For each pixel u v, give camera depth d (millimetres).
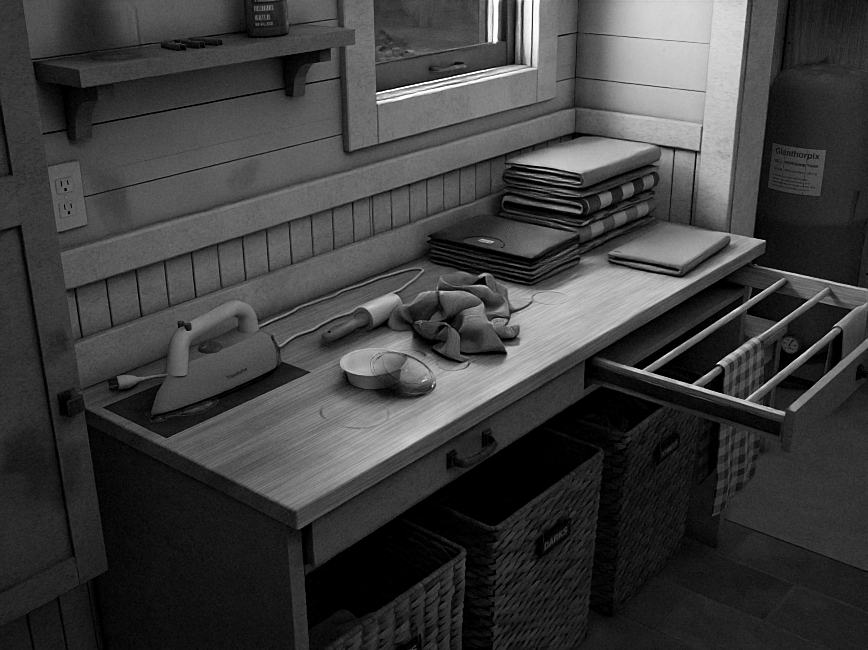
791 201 3719
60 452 1723
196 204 2059
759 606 2807
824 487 3353
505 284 2423
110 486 1904
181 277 2073
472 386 1931
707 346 2868
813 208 3693
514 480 2673
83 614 2083
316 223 2325
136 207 1954
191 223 2035
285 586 1637
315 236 2332
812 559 2999
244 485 1620
